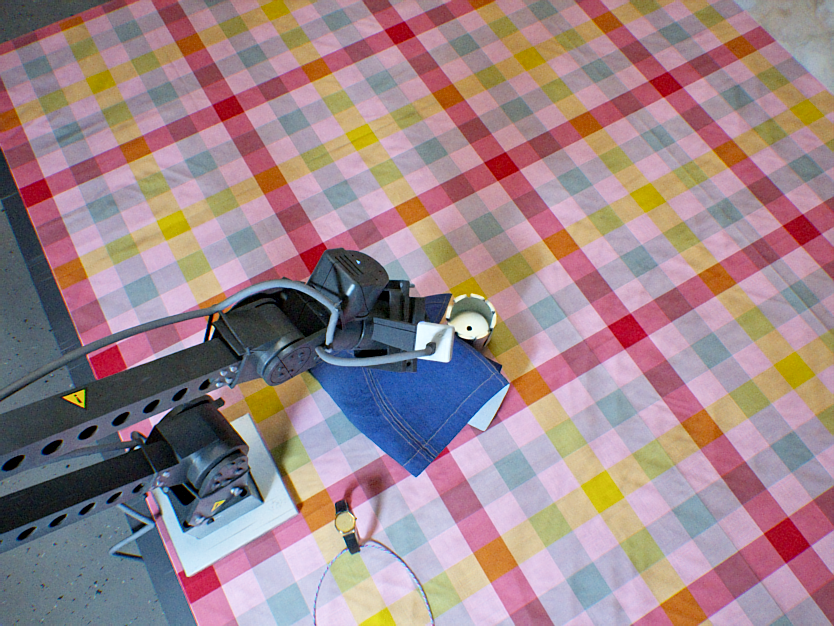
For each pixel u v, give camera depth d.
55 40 1.181
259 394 0.924
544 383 0.927
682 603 0.816
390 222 1.030
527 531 0.850
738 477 0.875
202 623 0.811
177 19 1.199
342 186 1.057
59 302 0.984
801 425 0.901
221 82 1.141
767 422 0.903
